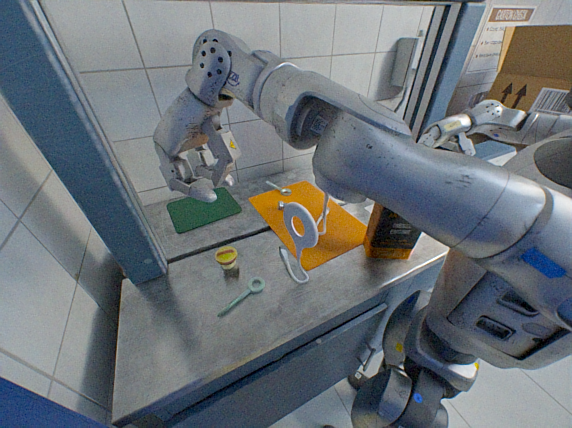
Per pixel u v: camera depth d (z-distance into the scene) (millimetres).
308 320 467
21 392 214
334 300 500
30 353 340
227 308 481
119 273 744
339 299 502
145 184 785
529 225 140
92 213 413
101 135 375
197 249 629
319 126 212
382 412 433
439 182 149
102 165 380
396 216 503
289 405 788
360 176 165
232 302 489
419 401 413
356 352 794
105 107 631
